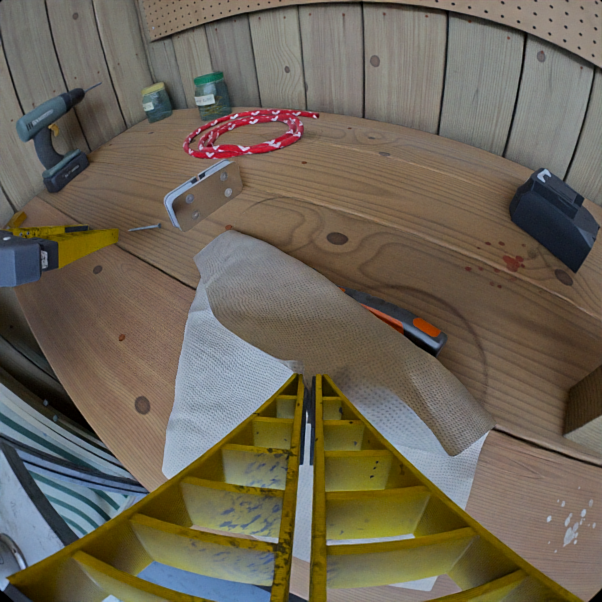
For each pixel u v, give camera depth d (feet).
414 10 0.940
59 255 0.491
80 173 1.684
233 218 1.033
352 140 1.396
